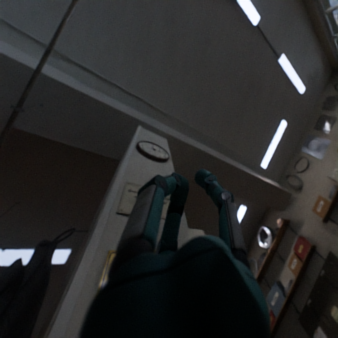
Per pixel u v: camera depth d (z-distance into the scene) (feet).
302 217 10.360
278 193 10.564
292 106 11.414
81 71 5.050
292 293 8.849
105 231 1.360
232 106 8.558
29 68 3.560
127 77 5.737
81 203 5.907
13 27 4.154
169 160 3.827
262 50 8.739
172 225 0.465
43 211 5.375
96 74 5.261
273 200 10.438
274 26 8.787
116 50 5.389
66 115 4.074
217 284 0.175
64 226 5.795
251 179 8.698
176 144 5.870
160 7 5.764
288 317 8.831
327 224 9.133
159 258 0.206
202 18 6.639
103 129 4.565
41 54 4.520
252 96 9.151
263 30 8.454
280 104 10.650
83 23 4.819
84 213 6.037
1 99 3.454
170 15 5.993
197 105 7.456
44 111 3.846
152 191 0.329
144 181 2.393
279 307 8.731
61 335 0.747
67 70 4.876
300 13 9.618
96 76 5.273
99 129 4.515
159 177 0.388
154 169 2.942
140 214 0.269
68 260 6.127
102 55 5.228
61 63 4.773
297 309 8.648
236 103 8.654
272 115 10.483
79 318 0.851
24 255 5.194
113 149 4.820
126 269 0.186
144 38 5.730
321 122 11.974
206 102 7.670
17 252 5.131
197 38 6.725
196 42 6.742
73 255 6.178
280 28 9.054
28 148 4.829
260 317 0.189
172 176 0.473
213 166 7.055
